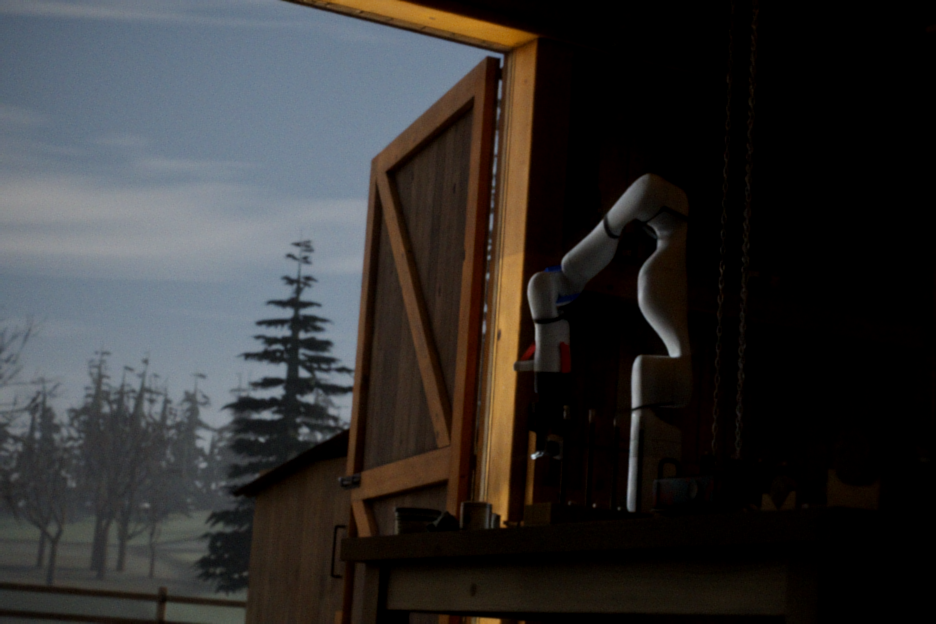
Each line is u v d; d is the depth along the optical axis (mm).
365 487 8891
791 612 2369
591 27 7571
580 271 3647
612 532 2719
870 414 8273
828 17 8464
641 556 2712
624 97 7644
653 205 3498
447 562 3255
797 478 2906
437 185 8477
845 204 8365
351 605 9049
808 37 8126
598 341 7624
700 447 7802
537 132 7400
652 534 2625
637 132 7858
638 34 7573
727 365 7932
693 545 2532
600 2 7609
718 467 7833
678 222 3513
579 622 3683
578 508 3028
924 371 8310
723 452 7859
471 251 7688
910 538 2330
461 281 7929
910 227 8295
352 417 9303
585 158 7615
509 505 7112
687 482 2875
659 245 3503
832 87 8154
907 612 2408
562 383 3705
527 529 2943
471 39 7549
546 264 7338
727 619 3318
